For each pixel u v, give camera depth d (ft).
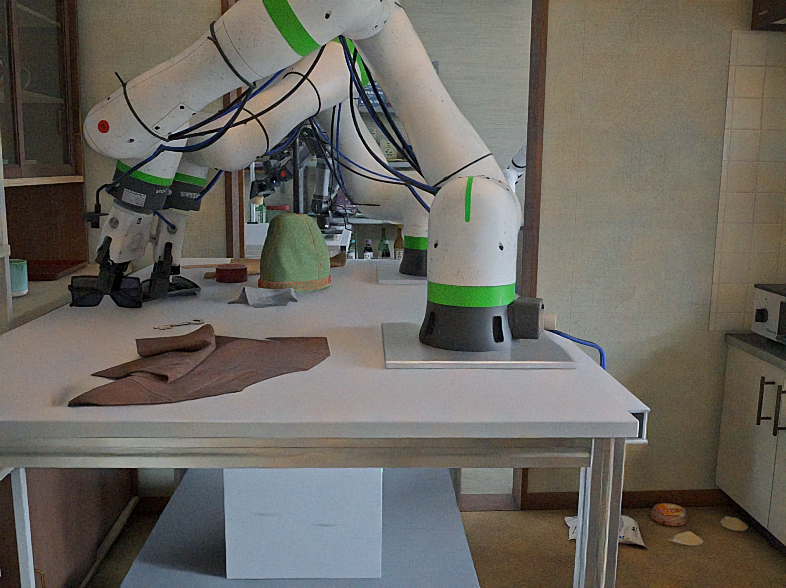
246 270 5.979
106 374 3.289
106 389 2.955
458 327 3.680
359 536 5.622
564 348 3.952
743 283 8.272
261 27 3.673
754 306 8.090
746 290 8.288
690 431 8.539
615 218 8.076
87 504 6.616
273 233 5.529
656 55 7.811
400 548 6.138
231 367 3.433
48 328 4.211
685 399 8.470
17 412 2.792
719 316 8.320
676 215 8.109
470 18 16.853
